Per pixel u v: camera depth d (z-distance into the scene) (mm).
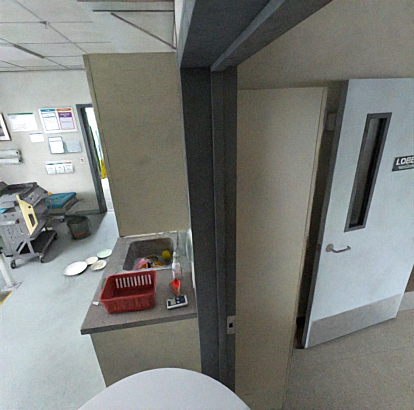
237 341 1255
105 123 860
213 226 861
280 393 1483
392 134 1398
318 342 1945
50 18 1853
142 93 841
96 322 1222
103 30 1001
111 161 911
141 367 1345
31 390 1737
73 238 3854
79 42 2484
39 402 1661
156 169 947
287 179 950
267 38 423
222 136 733
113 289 1406
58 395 1697
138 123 876
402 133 1418
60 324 2278
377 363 1798
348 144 1332
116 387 1059
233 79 692
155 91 845
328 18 1281
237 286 1117
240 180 923
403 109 1357
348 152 1352
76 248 3580
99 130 867
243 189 939
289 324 1264
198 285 950
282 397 1502
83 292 2677
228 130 743
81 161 4393
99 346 1244
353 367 1779
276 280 1137
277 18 288
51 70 3832
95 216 4684
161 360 1347
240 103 819
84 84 3966
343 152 1342
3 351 2041
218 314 1003
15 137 4108
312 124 882
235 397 999
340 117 1276
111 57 790
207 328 1044
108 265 1680
